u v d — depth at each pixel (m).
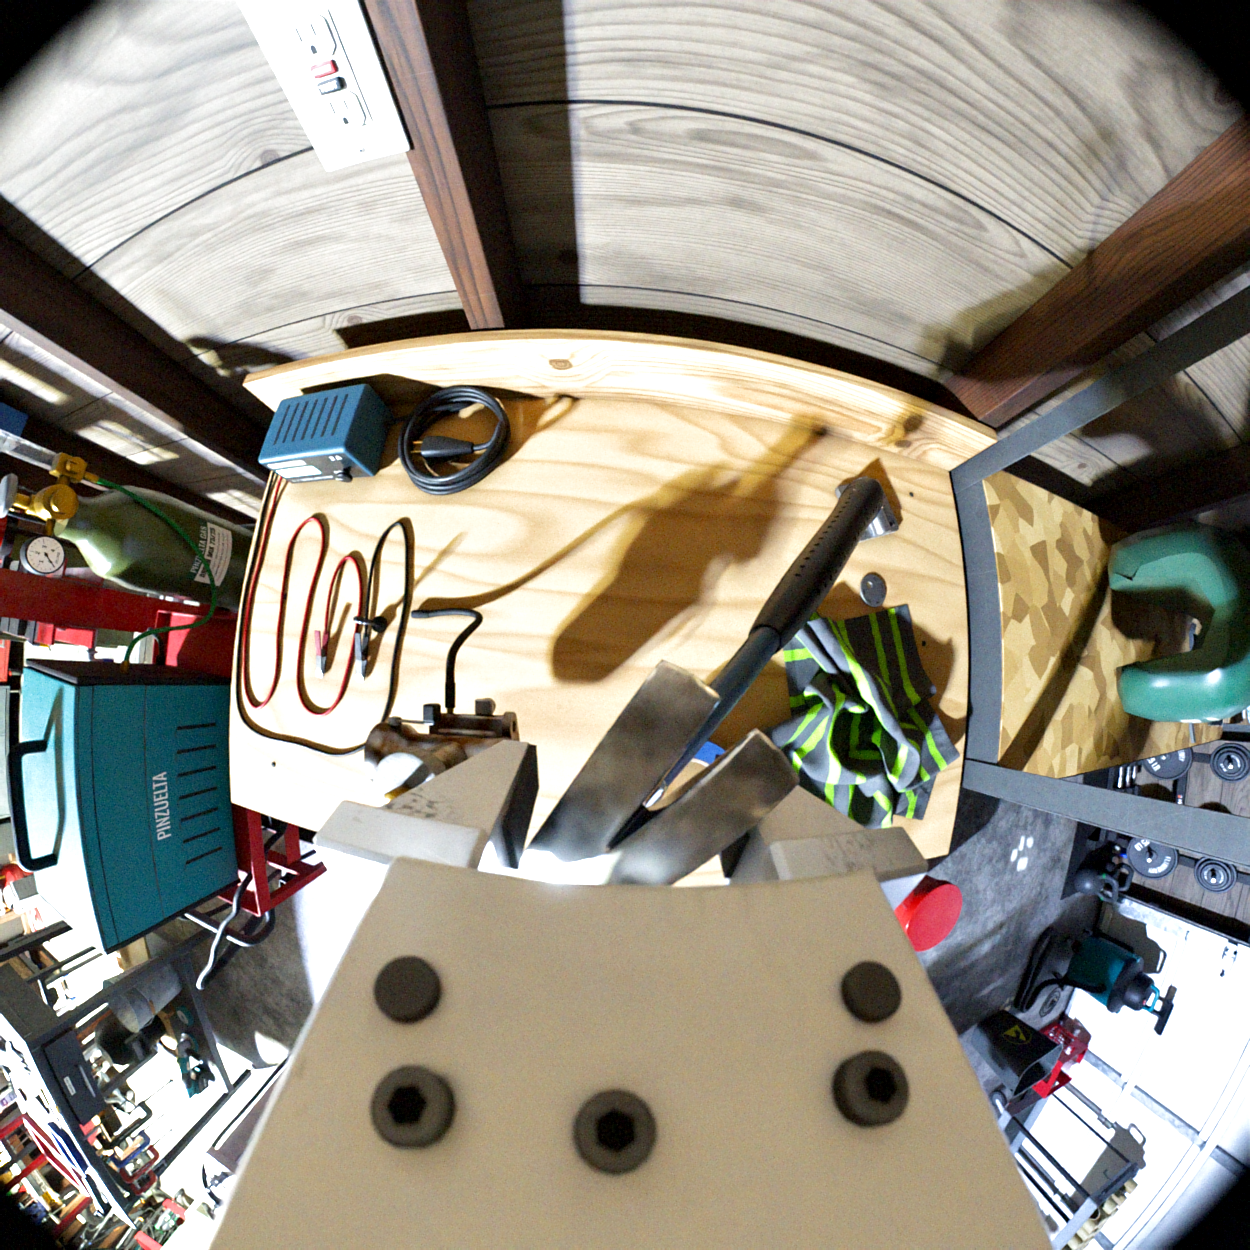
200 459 0.579
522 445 0.378
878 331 0.316
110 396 0.311
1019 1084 0.719
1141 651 0.344
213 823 0.431
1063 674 0.333
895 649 0.367
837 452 0.389
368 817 0.055
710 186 0.201
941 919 0.875
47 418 0.282
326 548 0.362
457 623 0.359
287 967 1.044
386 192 0.191
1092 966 0.894
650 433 0.383
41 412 0.262
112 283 0.157
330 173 0.158
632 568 0.368
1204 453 0.218
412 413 0.353
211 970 0.409
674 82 0.120
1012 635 0.335
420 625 0.357
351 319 0.334
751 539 0.375
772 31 0.077
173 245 0.158
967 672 0.369
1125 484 0.373
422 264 0.278
